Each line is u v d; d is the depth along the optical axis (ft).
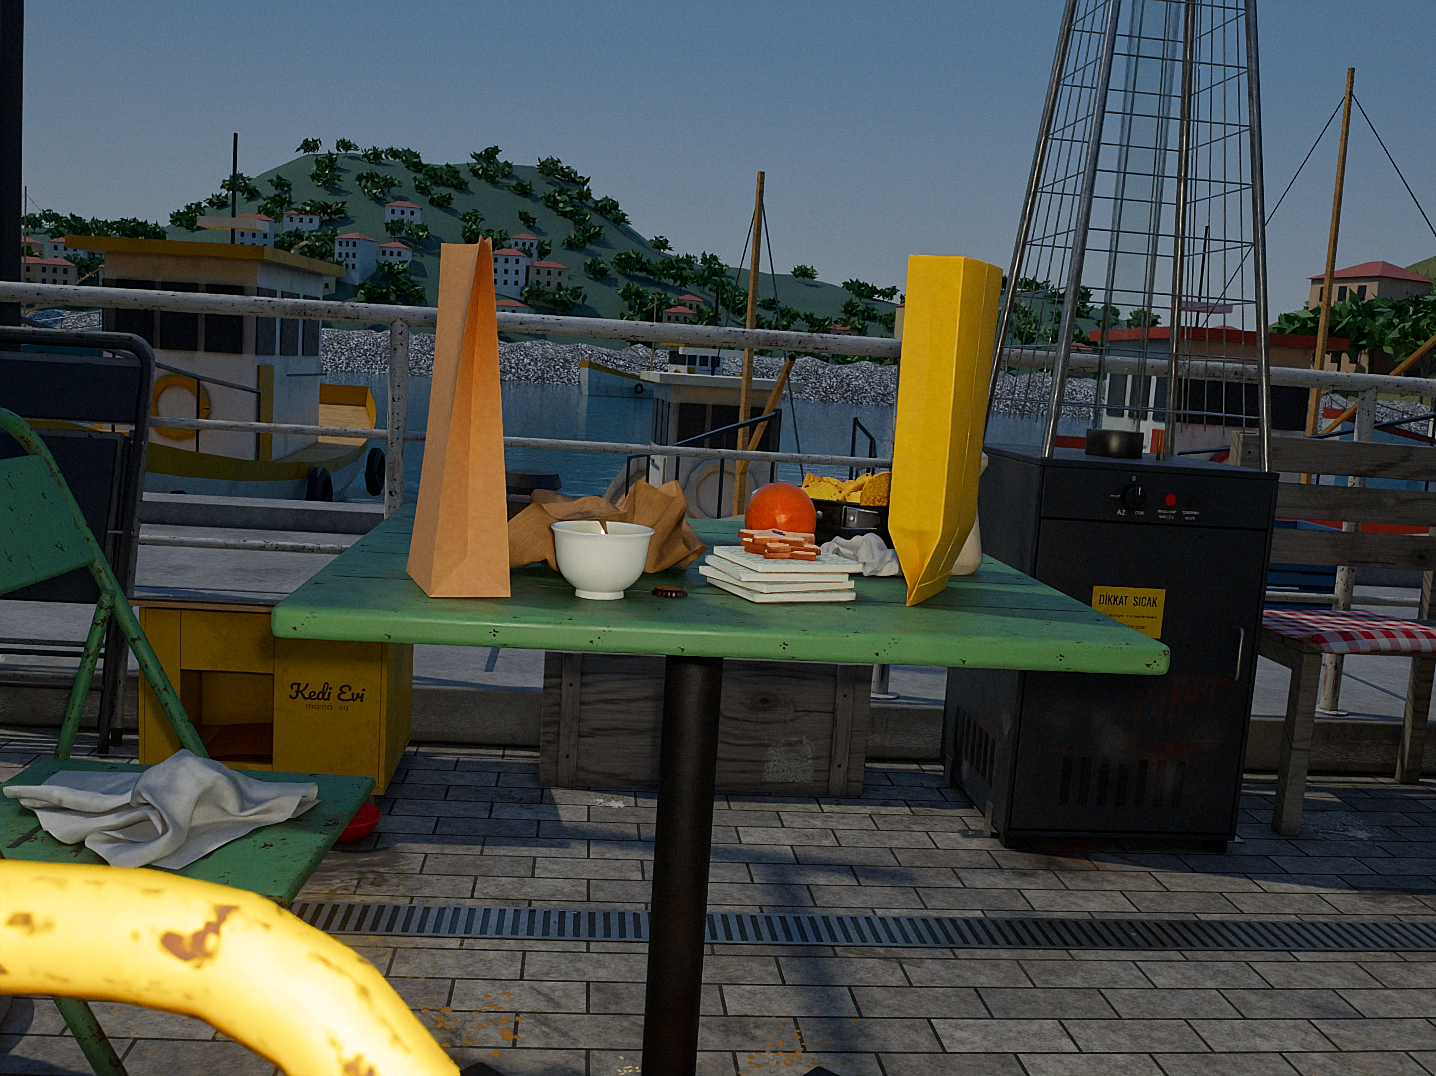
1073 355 10.560
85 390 9.807
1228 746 8.782
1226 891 8.224
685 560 4.105
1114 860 8.664
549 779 9.451
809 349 10.368
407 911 7.161
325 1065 0.680
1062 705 8.629
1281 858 8.880
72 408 9.772
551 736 9.409
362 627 3.220
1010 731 8.672
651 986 4.580
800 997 6.488
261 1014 0.688
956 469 3.764
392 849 8.041
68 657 10.303
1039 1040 6.195
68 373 9.816
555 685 9.361
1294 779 9.291
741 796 9.501
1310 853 9.011
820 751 9.613
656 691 9.436
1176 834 8.838
